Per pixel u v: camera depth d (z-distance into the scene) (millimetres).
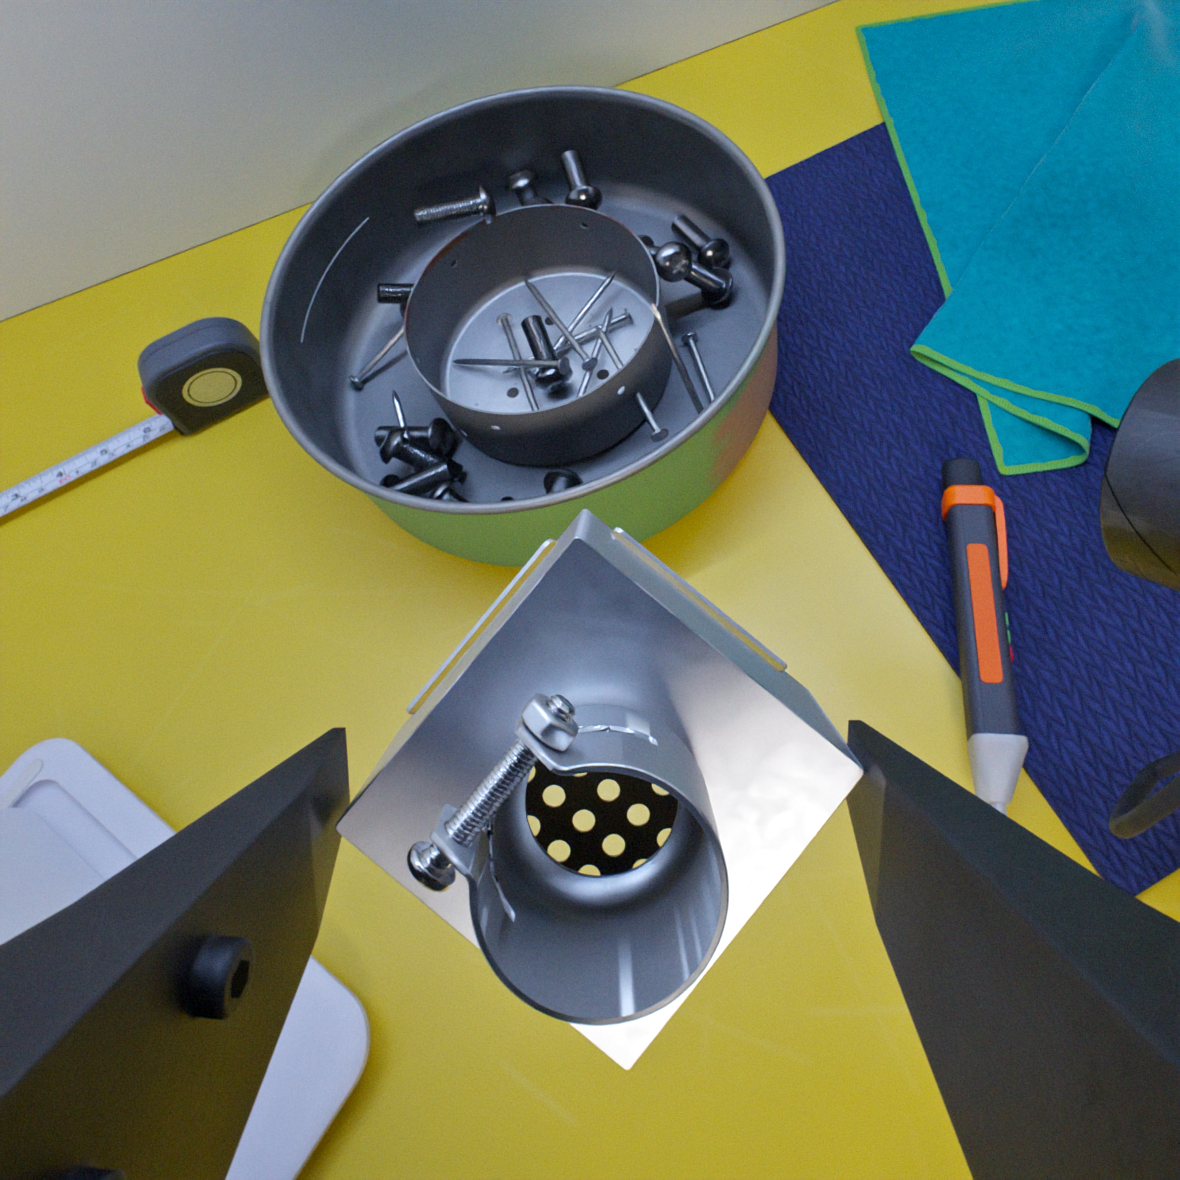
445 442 507
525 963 91
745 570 454
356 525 497
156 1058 75
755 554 458
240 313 588
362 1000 380
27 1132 61
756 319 526
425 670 450
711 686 110
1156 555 245
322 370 515
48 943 74
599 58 631
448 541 450
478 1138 351
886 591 440
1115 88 565
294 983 98
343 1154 354
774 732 110
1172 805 248
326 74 566
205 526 509
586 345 533
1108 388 467
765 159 597
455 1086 361
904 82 614
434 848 91
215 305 595
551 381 502
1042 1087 76
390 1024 374
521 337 543
